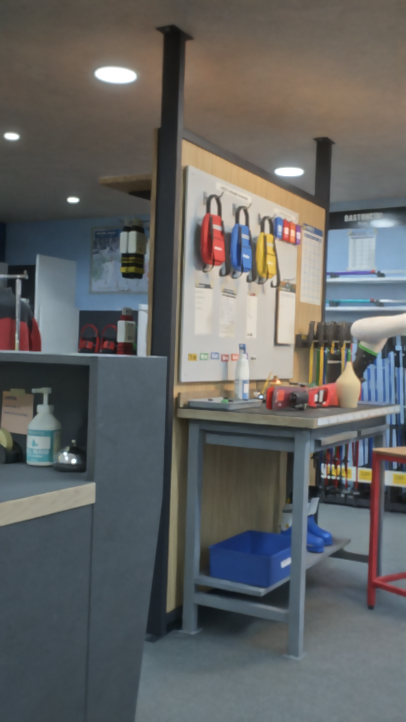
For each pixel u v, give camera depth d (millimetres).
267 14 2875
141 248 3267
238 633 3149
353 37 3056
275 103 3879
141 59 3357
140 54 3301
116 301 7329
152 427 1665
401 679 2765
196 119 4189
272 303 3844
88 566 1487
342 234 6258
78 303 7546
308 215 4279
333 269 6293
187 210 3100
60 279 7355
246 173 3600
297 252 4164
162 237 3072
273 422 2903
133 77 3569
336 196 6078
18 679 1330
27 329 4771
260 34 3054
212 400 3167
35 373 1824
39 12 2930
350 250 6224
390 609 3520
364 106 3884
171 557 3141
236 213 3385
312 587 3804
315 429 2977
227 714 2450
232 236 3345
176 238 3061
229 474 3563
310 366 4149
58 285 7333
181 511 3197
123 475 1577
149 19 2953
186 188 3100
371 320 3645
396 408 3766
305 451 2896
